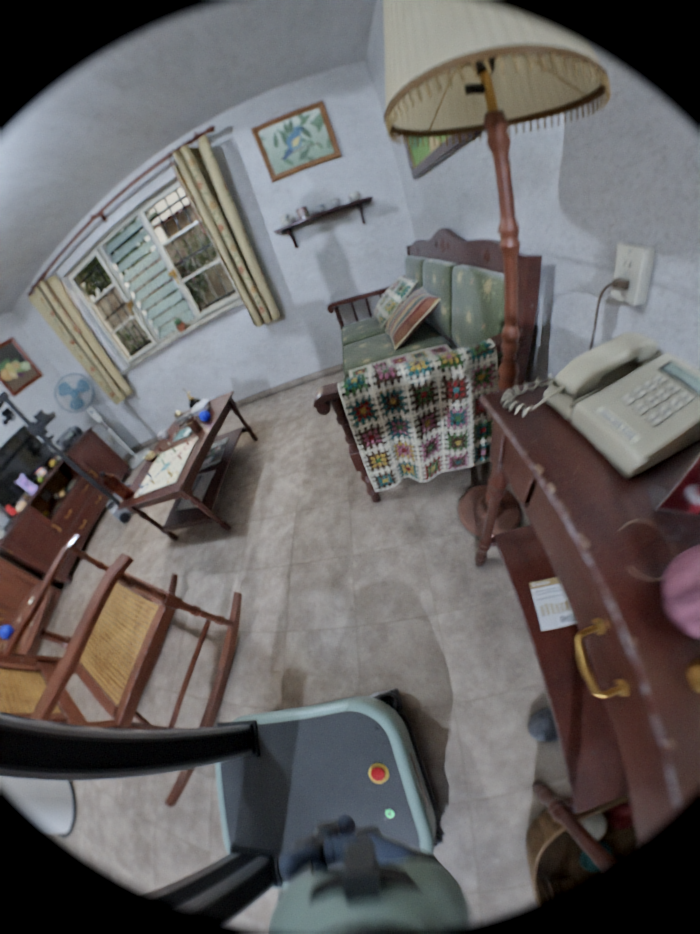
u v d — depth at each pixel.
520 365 0.758
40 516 1.405
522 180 0.463
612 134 0.178
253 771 0.422
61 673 0.334
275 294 1.870
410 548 1.036
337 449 1.615
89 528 1.849
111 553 1.624
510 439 0.345
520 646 0.658
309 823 0.316
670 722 0.081
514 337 0.492
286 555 1.192
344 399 0.804
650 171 0.166
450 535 1.017
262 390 2.501
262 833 0.300
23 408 1.588
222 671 0.817
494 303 0.703
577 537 0.222
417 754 0.474
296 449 1.749
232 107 0.854
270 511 1.424
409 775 0.368
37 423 1.172
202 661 0.906
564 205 0.390
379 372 0.781
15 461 1.369
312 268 1.751
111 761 0.192
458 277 0.885
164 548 1.478
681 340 0.268
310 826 0.311
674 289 0.244
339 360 2.334
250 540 1.320
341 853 0.069
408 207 1.428
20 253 0.881
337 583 1.024
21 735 0.110
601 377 0.282
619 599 0.166
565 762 0.299
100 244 1.357
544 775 0.374
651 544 0.180
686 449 0.217
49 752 0.127
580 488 0.254
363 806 0.333
